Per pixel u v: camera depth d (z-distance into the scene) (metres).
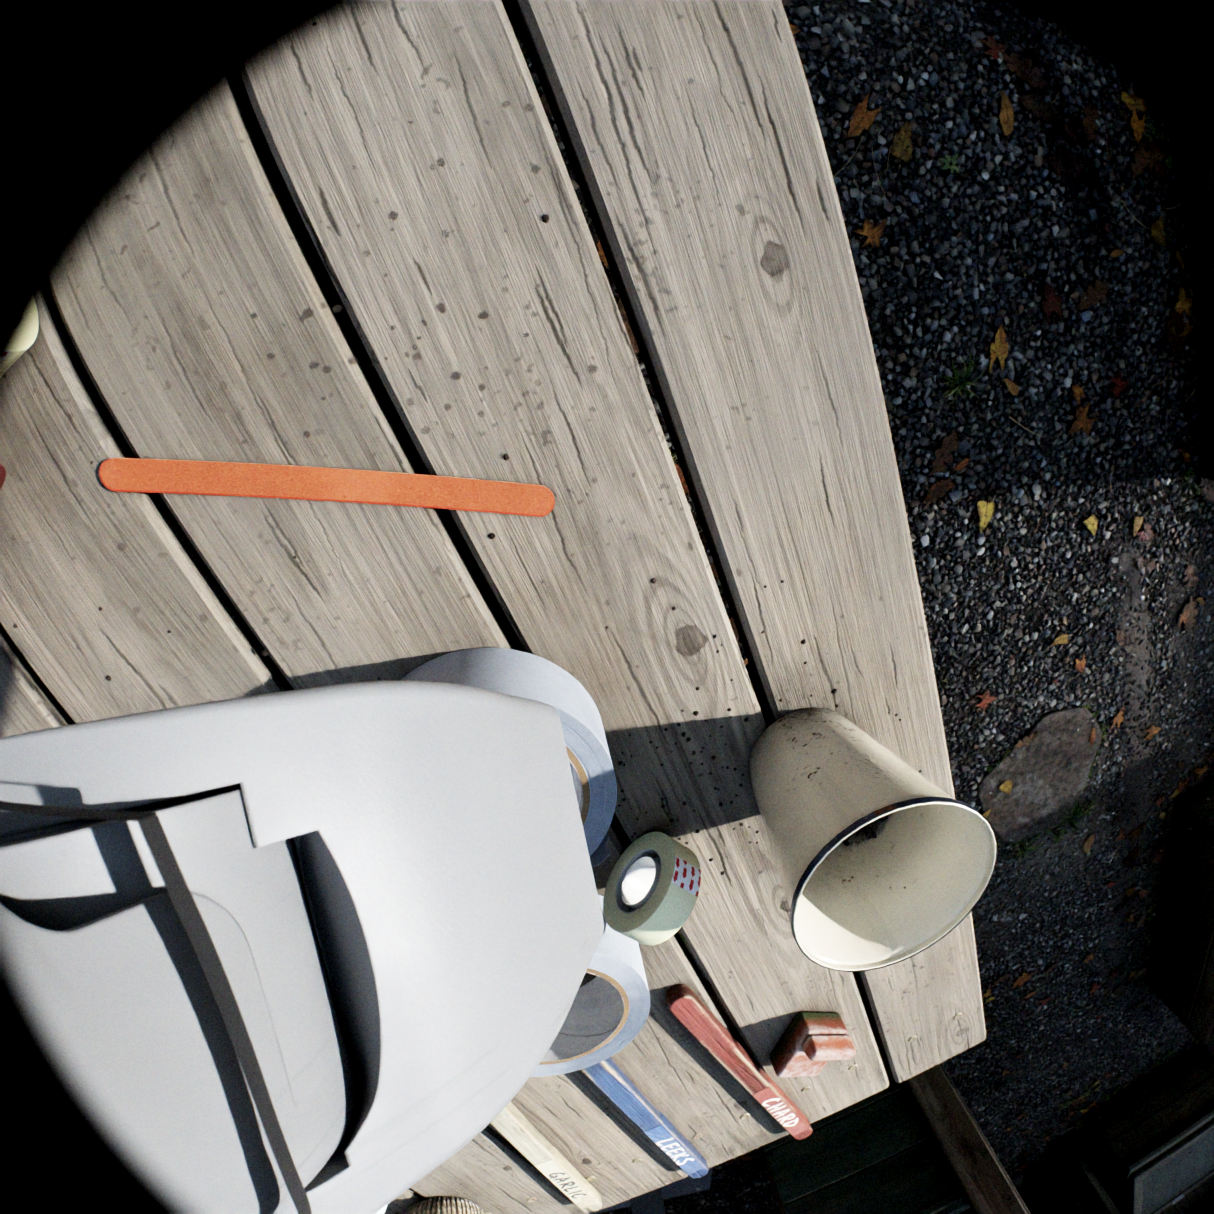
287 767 0.092
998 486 1.262
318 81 0.186
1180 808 1.864
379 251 0.217
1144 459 1.317
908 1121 1.517
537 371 0.248
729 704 0.337
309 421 0.236
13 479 0.212
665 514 0.285
